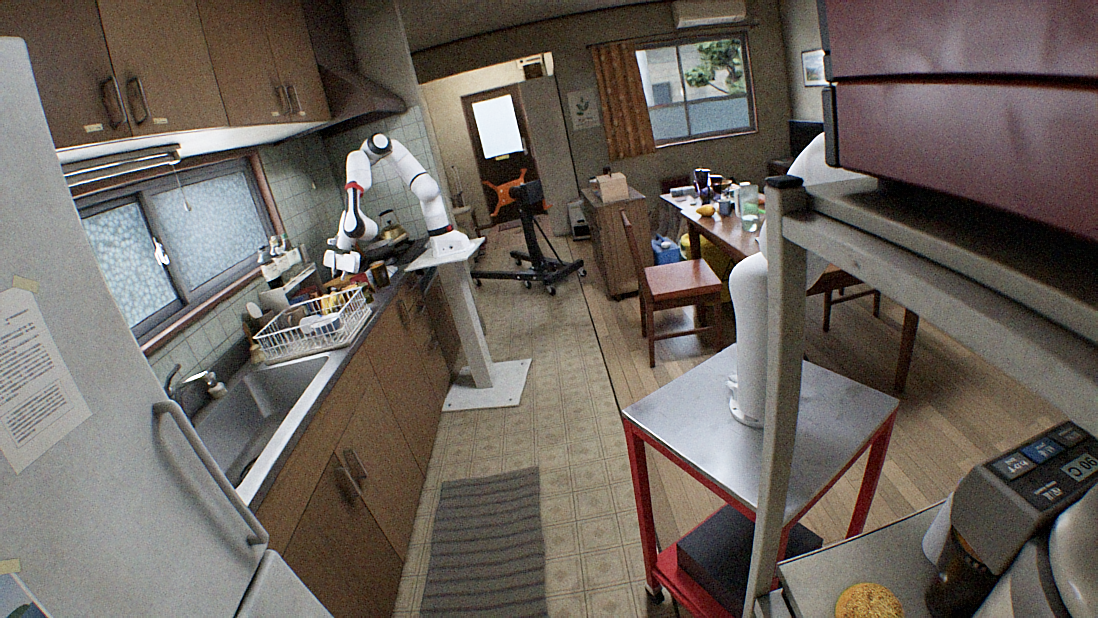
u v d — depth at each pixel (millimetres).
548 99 4613
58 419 361
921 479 1315
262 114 1391
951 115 141
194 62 1028
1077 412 85
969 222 164
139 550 426
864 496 849
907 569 391
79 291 419
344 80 1921
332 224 2576
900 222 181
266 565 662
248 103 1307
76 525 349
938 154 155
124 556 400
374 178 2720
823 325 2314
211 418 1245
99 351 440
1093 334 89
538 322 3245
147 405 505
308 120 1743
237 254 1744
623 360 2546
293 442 1033
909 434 1512
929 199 202
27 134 340
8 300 316
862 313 2378
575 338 2908
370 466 1425
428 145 2657
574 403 2282
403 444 1738
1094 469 189
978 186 138
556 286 3810
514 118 5977
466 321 2382
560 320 3197
